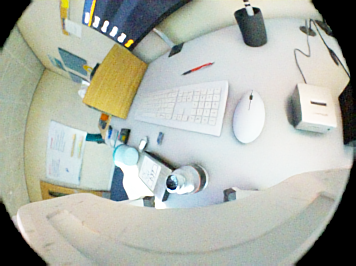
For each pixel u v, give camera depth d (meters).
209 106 0.226
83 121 1.848
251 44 0.181
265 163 0.126
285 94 0.120
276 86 0.137
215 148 0.205
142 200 0.084
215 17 0.261
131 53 0.640
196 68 0.309
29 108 0.807
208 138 0.224
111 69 0.517
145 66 0.678
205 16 0.273
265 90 0.155
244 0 0.086
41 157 1.060
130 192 1.607
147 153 0.322
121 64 0.555
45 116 1.156
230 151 0.181
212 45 0.301
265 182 0.114
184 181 0.153
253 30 0.137
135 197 1.465
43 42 0.321
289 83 0.114
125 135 0.509
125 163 0.337
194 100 0.262
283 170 0.098
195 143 0.243
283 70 0.124
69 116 1.595
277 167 0.108
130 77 0.615
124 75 0.584
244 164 0.153
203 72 0.294
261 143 0.142
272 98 0.141
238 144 0.173
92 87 0.459
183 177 0.157
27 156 0.745
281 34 0.114
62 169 1.445
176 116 0.295
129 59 0.584
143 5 0.181
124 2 0.164
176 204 0.217
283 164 0.101
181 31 0.390
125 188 1.767
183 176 0.159
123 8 0.188
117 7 0.180
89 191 1.810
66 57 0.667
